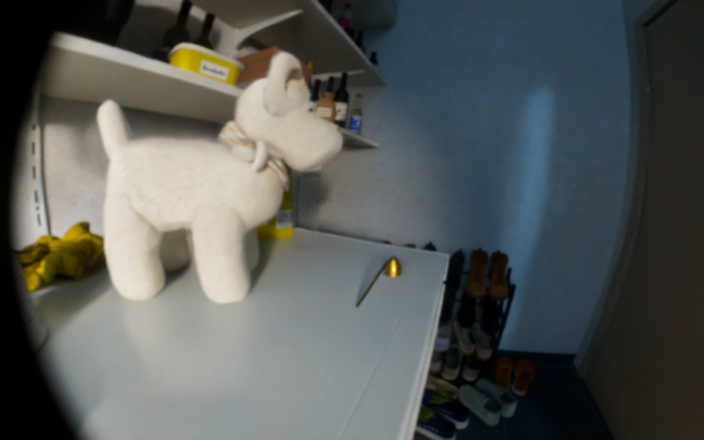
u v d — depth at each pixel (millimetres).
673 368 488
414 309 266
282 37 674
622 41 875
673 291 595
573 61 975
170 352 119
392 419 121
